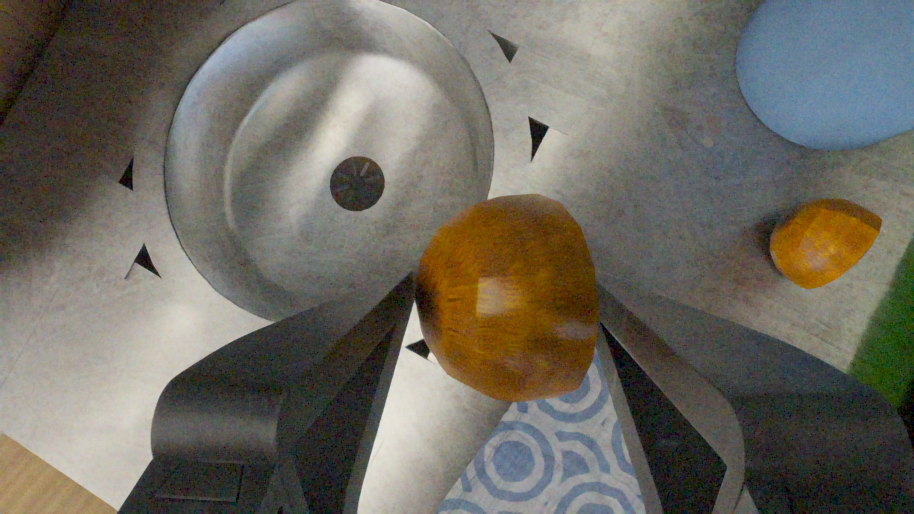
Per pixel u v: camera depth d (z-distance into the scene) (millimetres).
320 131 478
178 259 375
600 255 344
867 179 330
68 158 397
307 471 104
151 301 376
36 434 375
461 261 121
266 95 454
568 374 122
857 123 289
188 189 404
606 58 358
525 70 362
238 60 412
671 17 356
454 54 375
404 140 468
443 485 339
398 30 403
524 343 115
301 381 79
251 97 447
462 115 429
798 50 280
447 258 125
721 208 338
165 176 385
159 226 380
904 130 296
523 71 362
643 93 352
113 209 386
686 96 349
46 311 385
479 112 383
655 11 358
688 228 339
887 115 273
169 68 393
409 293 143
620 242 343
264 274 434
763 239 333
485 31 368
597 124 354
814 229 286
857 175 331
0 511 462
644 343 97
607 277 129
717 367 77
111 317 378
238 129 451
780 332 326
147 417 367
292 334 96
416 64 435
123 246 381
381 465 345
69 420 373
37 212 395
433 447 342
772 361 78
